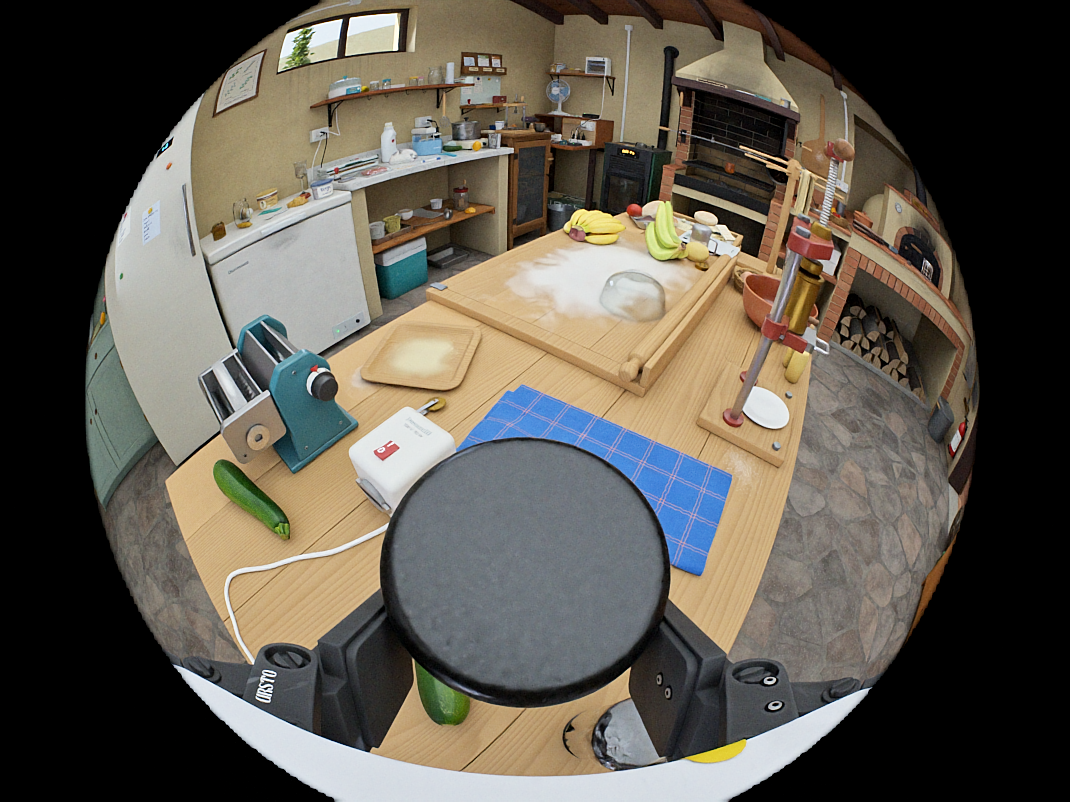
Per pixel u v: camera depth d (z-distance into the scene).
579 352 0.754
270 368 0.472
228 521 0.460
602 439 0.622
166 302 1.064
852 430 1.767
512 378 0.726
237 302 1.464
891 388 2.100
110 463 1.065
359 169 2.018
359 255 2.039
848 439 1.716
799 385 0.750
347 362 0.747
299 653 0.053
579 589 0.075
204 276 1.198
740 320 0.935
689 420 0.662
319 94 1.640
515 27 2.379
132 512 1.102
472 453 0.094
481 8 1.989
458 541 0.080
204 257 1.310
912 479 1.461
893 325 2.311
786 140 1.832
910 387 2.061
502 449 0.094
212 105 0.995
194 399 1.366
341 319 2.055
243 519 0.468
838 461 1.603
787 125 1.755
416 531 0.081
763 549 0.474
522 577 0.076
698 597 0.430
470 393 0.693
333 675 0.054
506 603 0.073
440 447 0.473
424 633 0.068
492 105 2.600
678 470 0.579
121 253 0.681
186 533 0.423
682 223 1.670
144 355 1.033
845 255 2.002
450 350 0.777
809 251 0.401
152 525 1.109
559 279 0.979
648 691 0.073
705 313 0.933
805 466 1.590
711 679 0.054
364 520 0.498
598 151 3.407
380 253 2.313
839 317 2.485
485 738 0.300
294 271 1.669
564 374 0.739
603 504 0.087
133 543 0.973
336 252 1.827
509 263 1.043
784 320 0.508
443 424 0.637
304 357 0.478
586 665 0.065
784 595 1.131
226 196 1.543
